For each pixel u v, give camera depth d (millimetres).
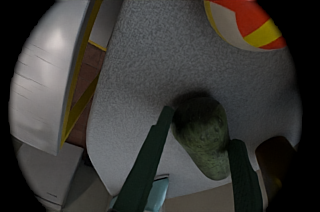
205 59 112
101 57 967
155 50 108
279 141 174
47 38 119
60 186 1296
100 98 142
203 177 286
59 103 177
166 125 106
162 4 86
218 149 116
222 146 119
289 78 119
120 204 55
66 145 1637
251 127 172
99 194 1843
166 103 146
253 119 161
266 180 165
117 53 110
